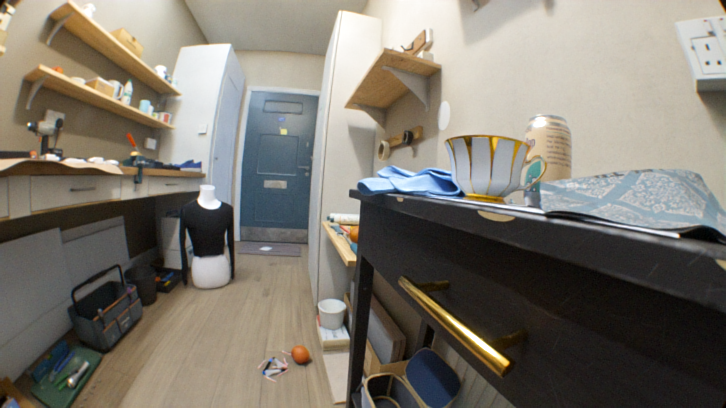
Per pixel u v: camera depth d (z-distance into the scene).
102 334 0.476
